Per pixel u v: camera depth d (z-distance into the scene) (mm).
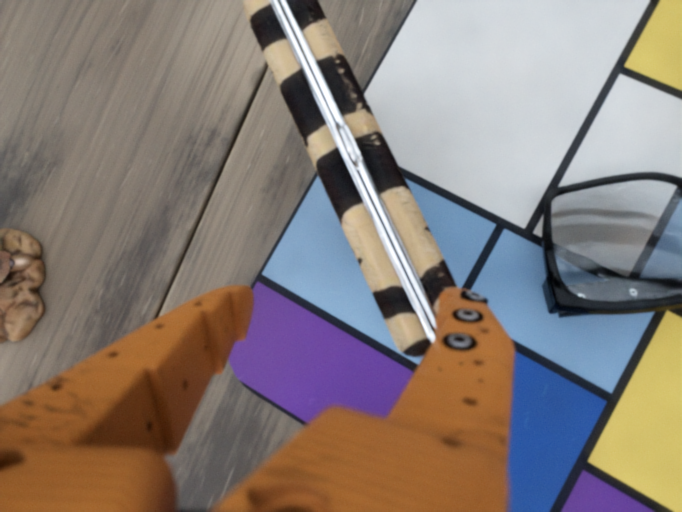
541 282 225
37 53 281
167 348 84
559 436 216
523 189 231
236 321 109
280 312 239
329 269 239
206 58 266
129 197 262
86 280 259
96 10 279
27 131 275
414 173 239
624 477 211
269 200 252
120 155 266
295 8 160
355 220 149
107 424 68
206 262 252
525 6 242
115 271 258
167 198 259
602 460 213
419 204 237
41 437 63
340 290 237
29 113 277
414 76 245
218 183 257
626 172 226
